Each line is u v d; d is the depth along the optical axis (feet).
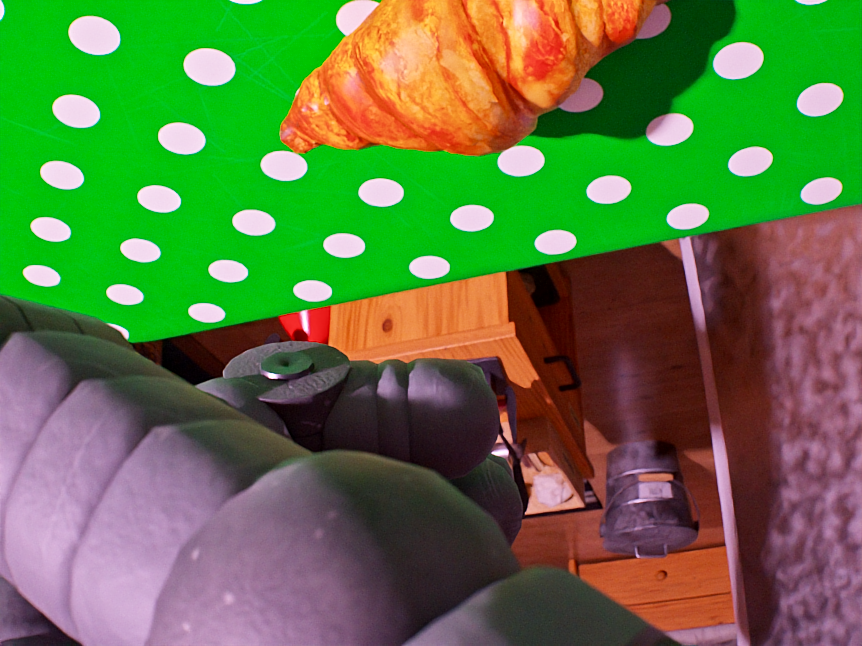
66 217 1.244
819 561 2.952
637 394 7.353
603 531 8.030
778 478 3.235
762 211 1.229
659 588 10.946
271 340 4.424
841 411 3.010
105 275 1.370
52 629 0.178
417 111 0.879
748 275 3.625
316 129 0.973
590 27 0.843
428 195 1.209
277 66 1.010
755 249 3.612
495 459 0.332
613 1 0.836
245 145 1.123
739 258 3.698
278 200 1.218
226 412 0.167
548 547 10.903
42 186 1.185
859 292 3.034
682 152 1.129
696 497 9.474
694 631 10.635
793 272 3.376
